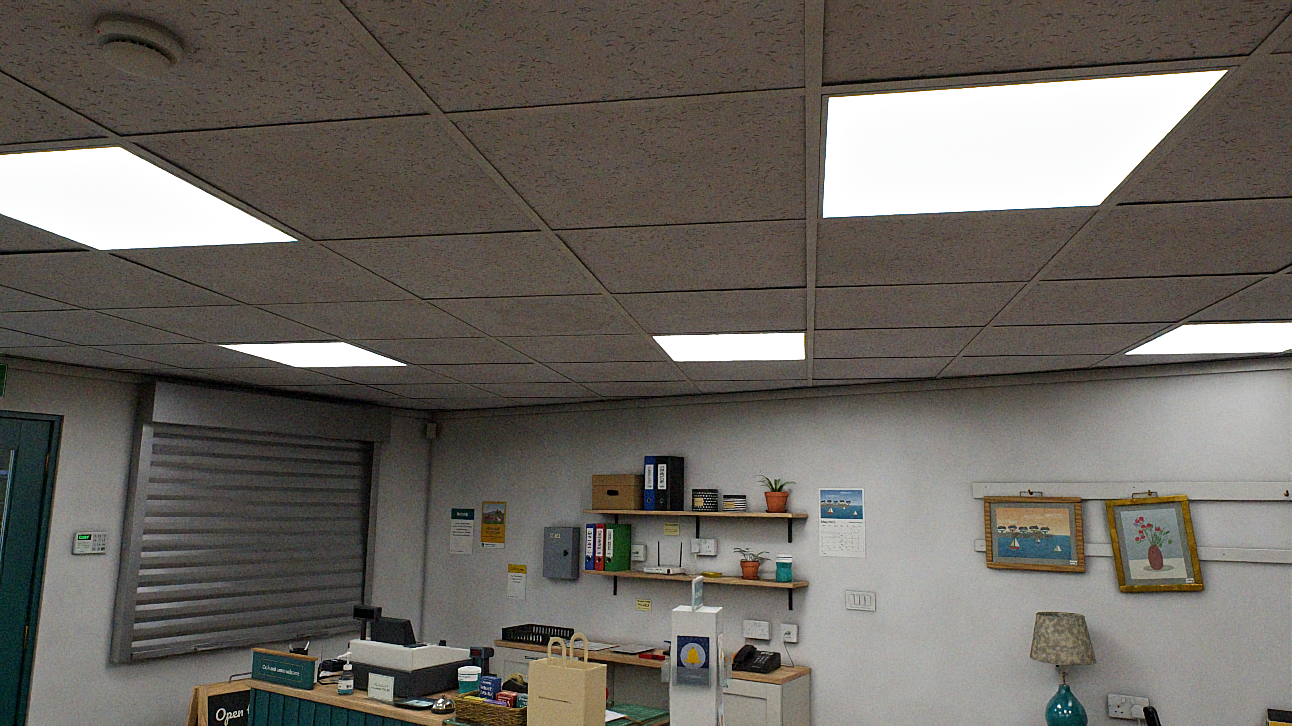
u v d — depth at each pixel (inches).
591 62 48.19
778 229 77.09
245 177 66.43
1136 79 49.08
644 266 89.31
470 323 119.20
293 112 55.16
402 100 53.36
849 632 164.92
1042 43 45.74
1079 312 106.73
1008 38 45.31
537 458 213.47
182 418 171.51
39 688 153.40
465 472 226.33
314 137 59.05
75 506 160.29
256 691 144.50
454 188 68.00
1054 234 76.98
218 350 144.01
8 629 151.75
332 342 134.29
